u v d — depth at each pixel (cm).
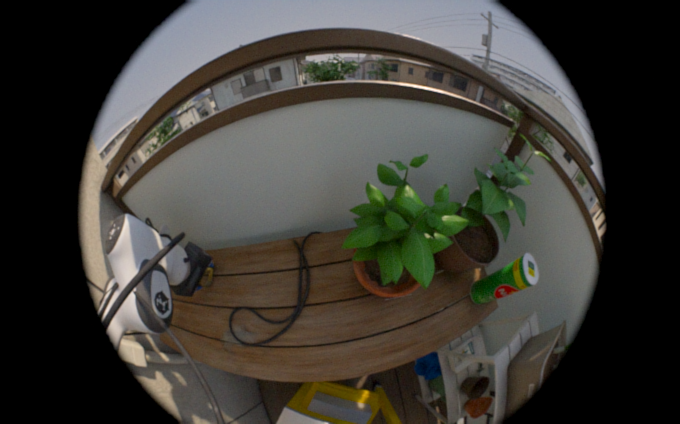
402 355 21.8
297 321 27.4
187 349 17.2
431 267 11.5
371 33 9.6
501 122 21.5
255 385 49.2
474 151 30.6
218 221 34.2
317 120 21.4
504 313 29.6
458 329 22.9
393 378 57.8
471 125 24.1
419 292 29.9
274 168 26.7
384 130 24.6
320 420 17.8
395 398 47.3
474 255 23.7
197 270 23.5
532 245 22.7
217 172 23.5
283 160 25.8
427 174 35.5
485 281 23.6
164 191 21.0
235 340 22.9
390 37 10.0
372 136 25.3
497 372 9.6
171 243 8.4
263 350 22.6
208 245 42.2
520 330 14.2
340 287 31.9
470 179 40.3
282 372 19.8
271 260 36.0
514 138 23.2
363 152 27.8
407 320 26.5
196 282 22.9
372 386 55.6
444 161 32.6
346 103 19.9
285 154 25.0
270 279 33.0
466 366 26.7
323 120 21.5
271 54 10.2
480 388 15.8
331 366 21.4
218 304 27.8
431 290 29.8
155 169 16.2
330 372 20.5
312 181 31.3
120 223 5.3
